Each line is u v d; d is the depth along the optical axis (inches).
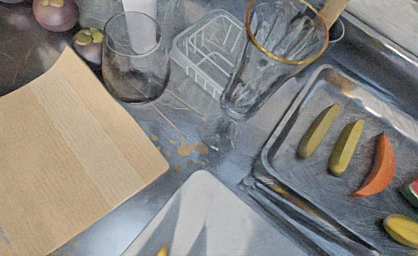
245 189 15.09
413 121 17.69
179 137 16.01
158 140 15.73
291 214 15.30
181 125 16.32
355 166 16.98
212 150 16.02
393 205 16.37
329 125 16.77
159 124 16.12
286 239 14.10
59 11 15.85
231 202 14.39
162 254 12.29
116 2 19.13
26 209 13.09
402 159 17.73
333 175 16.51
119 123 15.27
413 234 14.87
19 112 14.87
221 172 15.59
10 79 15.74
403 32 16.85
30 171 13.82
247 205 14.47
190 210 13.91
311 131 16.75
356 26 17.54
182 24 19.29
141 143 15.19
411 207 16.51
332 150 17.16
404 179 17.18
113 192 14.10
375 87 19.86
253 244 13.75
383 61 18.11
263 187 14.83
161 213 13.64
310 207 15.63
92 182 14.12
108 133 15.14
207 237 13.54
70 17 16.38
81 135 14.96
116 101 15.12
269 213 15.13
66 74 15.53
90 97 15.31
